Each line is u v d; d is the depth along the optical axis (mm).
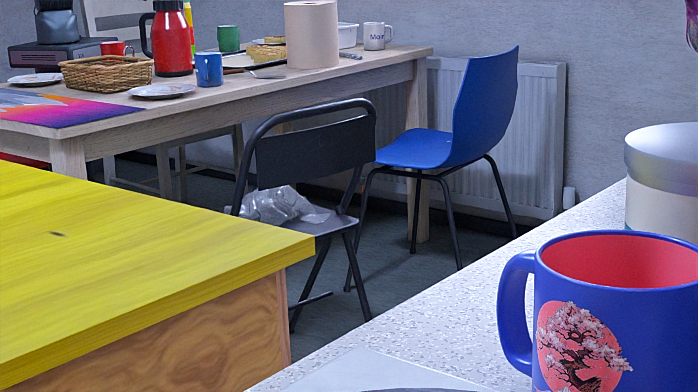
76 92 2652
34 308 711
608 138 3173
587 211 864
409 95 3357
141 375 755
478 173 3438
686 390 443
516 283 532
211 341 811
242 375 850
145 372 758
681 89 2968
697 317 435
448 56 3435
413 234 3354
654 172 533
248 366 854
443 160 2728
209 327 807
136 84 2657
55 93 2650
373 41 3284
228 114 2635
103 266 796
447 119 3467
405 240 3541
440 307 660
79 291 741
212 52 2691
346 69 2958
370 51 3280
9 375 626
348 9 3769
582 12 3120
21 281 768
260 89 2664
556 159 3229
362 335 620
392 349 597
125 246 845
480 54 3419
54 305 715
